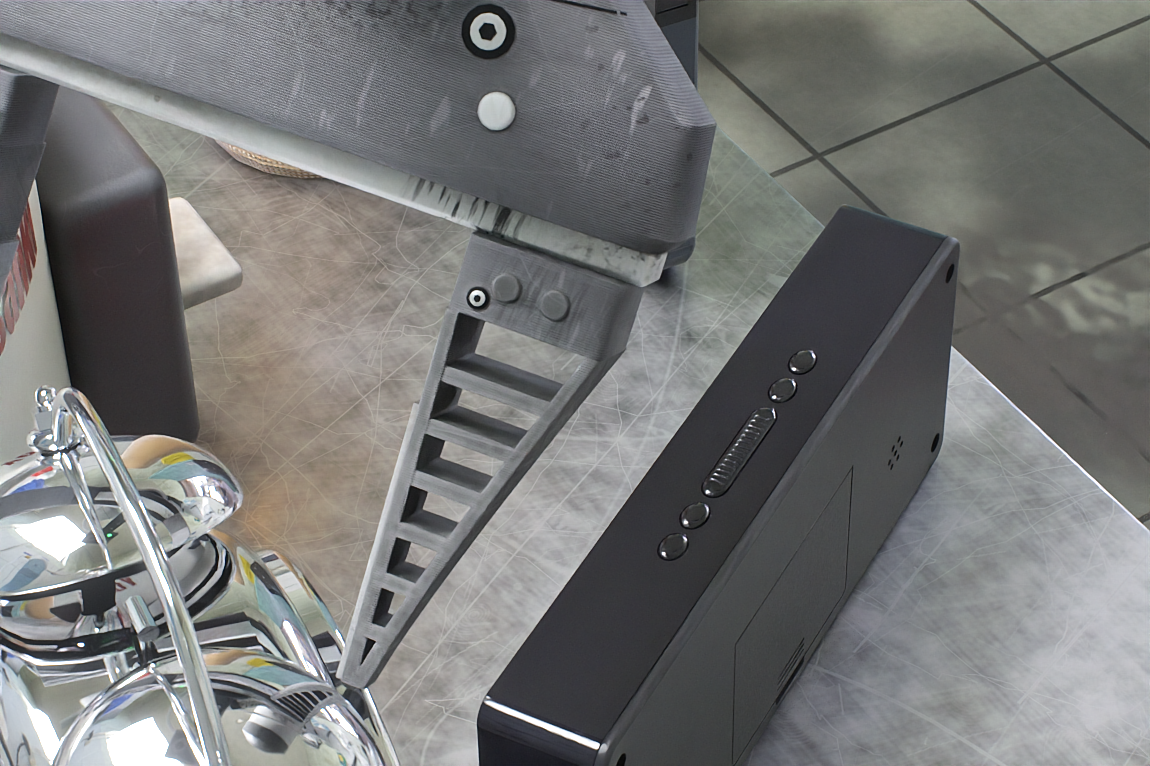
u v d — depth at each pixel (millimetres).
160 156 794
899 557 686
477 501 482
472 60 467
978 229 2123
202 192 783
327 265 762
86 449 514
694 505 605
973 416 719
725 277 756
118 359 667
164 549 460
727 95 2237
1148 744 646
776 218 772
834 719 652
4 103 490
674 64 476
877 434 655
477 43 466
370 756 478
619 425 719
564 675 575
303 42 473
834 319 645
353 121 472
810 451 617
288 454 714
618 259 475
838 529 651
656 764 589
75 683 492
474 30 466
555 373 732
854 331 642
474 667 665
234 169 790
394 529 487
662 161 465
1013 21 2294
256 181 786
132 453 512
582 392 481
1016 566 684
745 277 756
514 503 701
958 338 2043
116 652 496
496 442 479
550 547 691
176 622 454
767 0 2320
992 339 2040
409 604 489
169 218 654
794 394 629
